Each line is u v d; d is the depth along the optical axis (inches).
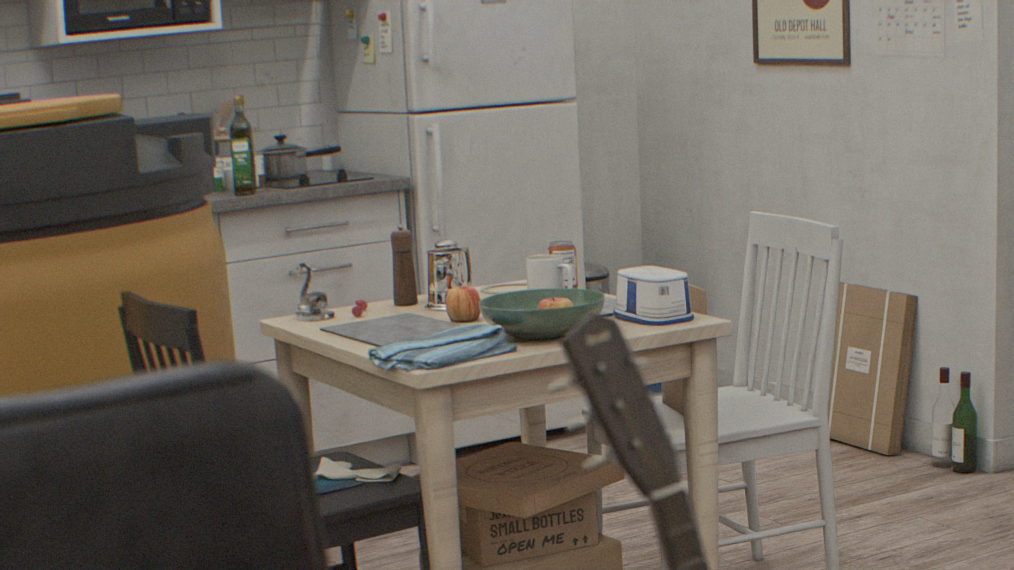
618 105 230.29
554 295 127.43
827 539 147.01
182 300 135.29
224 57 193.68
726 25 211.09
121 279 129.16
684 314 126.83
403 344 115.40
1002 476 187.72
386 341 122.57
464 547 135.86
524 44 191.34
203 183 138.06
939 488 183.70
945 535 167.46
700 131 221.06
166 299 133.42
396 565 163.34
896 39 185.79
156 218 132.82
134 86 187.80
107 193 126.71
